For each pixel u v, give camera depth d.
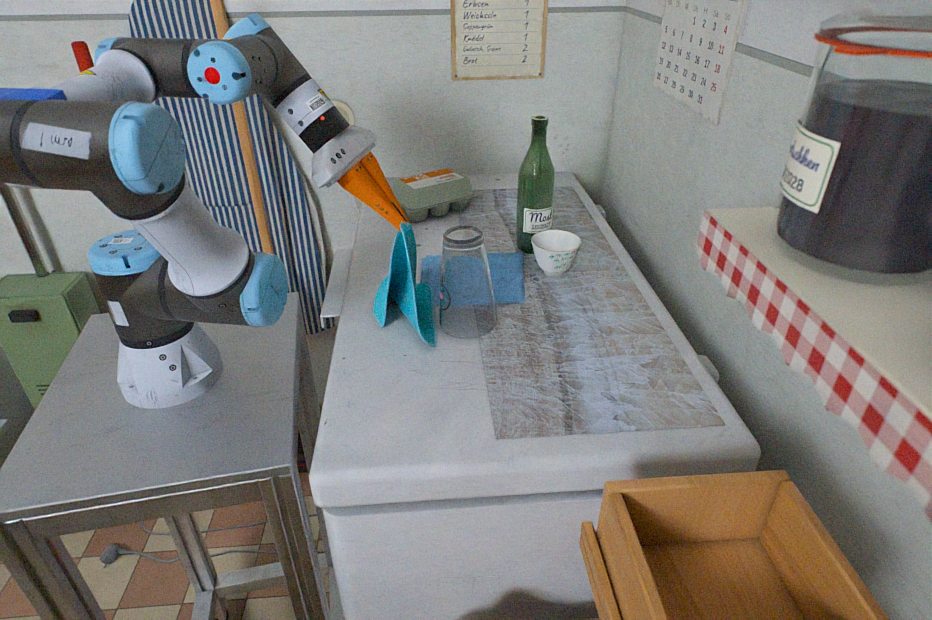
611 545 0.541
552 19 1.350
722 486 0.550
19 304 1.432
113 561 1.503
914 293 0.348
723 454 0.677
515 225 1.196
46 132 0.473
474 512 0.693
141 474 0.669
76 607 0.730
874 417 0.291
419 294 0.954
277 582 1.334
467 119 1.454
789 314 0.356
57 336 1.487
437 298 0.954
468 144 1.487
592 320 0.899
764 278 0.380
